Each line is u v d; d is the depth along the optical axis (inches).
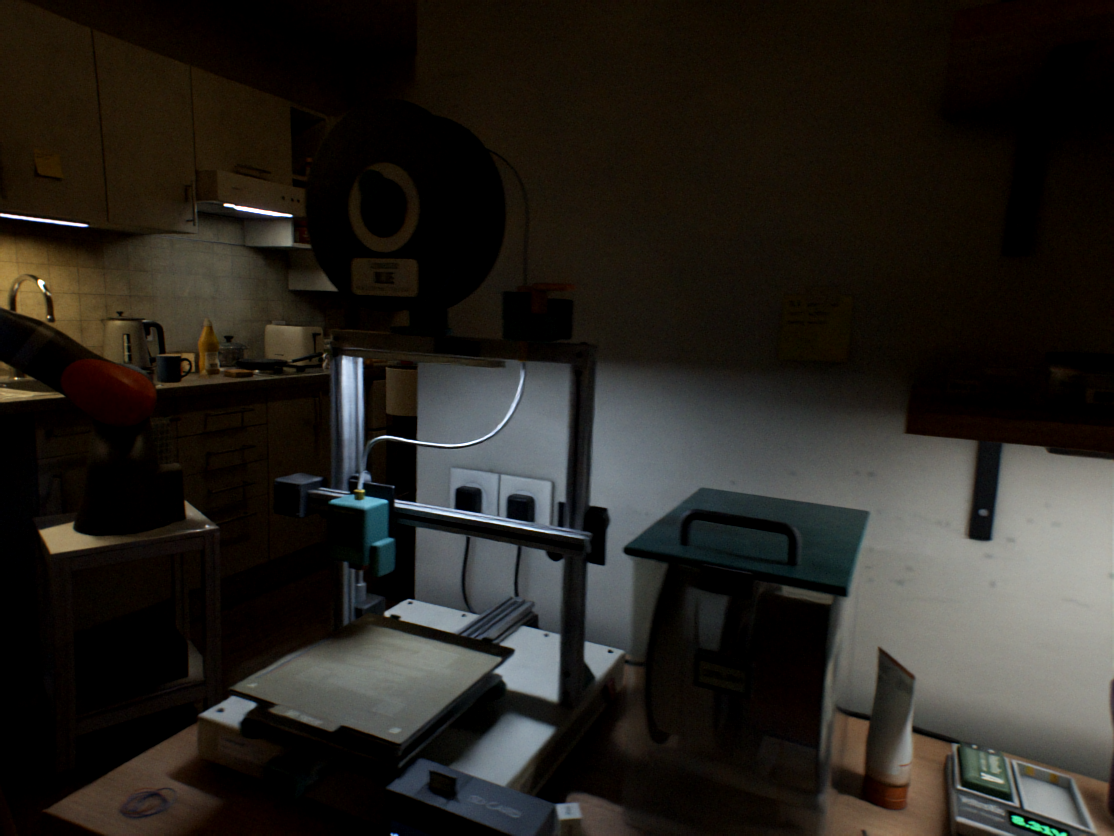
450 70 41.39
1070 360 27.83
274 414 121.74
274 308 148.86
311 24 143.20
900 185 32.65
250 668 101.01
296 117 141.79
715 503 31.45
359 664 29.13
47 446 91.28
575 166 38.89
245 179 120.46
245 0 133.61
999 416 23.68
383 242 29.44
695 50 35.68
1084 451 23.36
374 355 32.08
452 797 22.88
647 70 36.75
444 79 41.61
